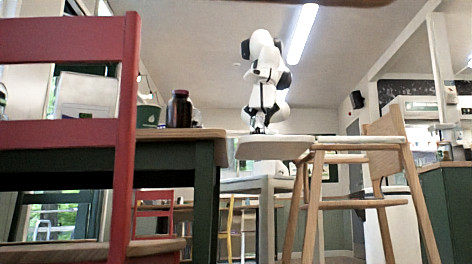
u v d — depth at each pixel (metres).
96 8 3.783
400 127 1.621
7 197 2.383
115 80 1.524
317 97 7.534
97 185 1.813
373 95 6.292
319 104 7.972
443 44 4.194
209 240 1.247
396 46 5.243
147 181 1.846
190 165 1.318
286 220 7.503
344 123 7.712
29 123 0.812
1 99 1.316
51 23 0.859
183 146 1.333
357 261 6.236
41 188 1.779
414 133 6.052
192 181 1.872
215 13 4.480
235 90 6.986
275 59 1.830
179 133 1.295
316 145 1.530
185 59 5.649
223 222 7.331
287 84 1.912
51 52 0.839
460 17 4.774
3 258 0.757
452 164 3.441
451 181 3.408
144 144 1.318
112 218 0.774
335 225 7.594
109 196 4.310
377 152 1.813
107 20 0.866
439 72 4.112
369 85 6.332
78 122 0.816
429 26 4.283
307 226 1.428
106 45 0.849
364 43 5.363
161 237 4.419
